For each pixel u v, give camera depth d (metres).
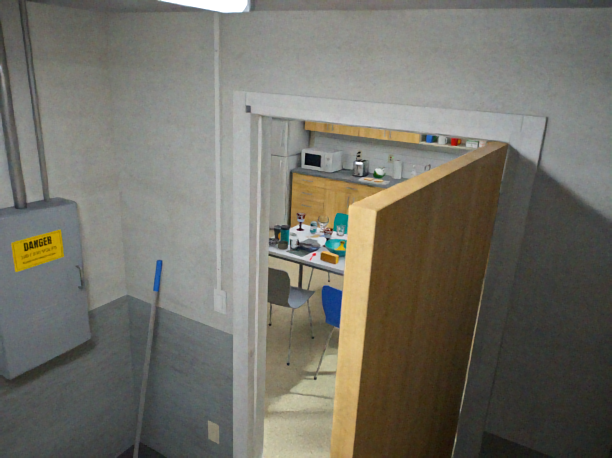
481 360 1.605
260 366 2.275
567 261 1.406
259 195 1.962
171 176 2.130
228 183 1.976
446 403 1.429
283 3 1.467
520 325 1.522
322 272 5.520
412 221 0.792
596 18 1.228
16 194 1.856
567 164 1.344
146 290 2.419
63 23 1.935
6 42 1.766
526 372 1.550
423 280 0.925
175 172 2.112
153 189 2.209
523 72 1.341
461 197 1.048
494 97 1.394
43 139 1.959
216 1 0.923
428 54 1.456
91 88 2.099
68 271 2.040
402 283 0.816
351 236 0.681
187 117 1.998
